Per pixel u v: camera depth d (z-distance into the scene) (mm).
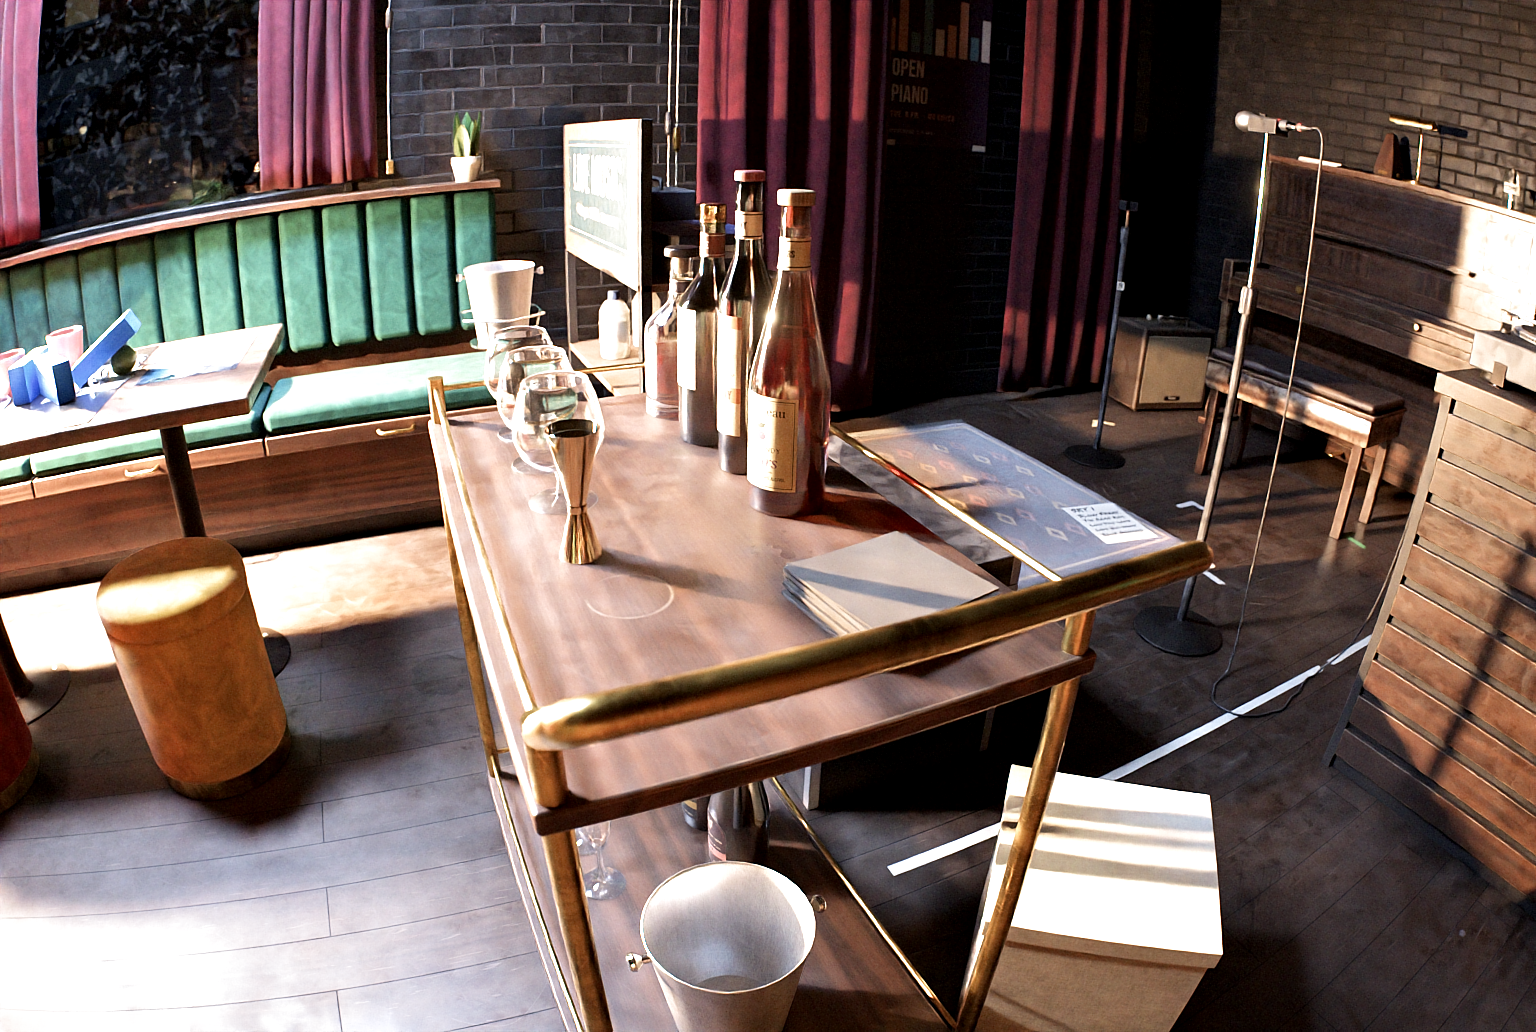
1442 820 1345
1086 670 656
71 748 1460
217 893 1215
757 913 980
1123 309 4357
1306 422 2755
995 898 1006
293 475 2331
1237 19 3706
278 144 2340
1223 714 1837
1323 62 3322
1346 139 3336
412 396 2392
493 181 2677
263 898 1231
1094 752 1732
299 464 2328
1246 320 1823
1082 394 4205
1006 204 3785
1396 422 2657
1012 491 3012
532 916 1088
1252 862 1403
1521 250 2394
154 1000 966
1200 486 3137
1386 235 2986
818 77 2999
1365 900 1268
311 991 1078
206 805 1408
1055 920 968
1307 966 1155
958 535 1622
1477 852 1255
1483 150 2672
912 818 1560
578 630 664
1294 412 2794
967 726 1685
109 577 1333
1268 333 3701
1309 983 1121
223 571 1397
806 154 3129
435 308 2800
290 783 1511
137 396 1392
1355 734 1568
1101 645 2117
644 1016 952
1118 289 3089
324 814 1449
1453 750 1340
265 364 1614
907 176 3516
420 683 1868
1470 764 1299
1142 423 3823
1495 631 1248
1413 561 1408
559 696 586
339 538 2504
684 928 967
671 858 1213
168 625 1272
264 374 1592
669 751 539
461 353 2976
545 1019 1112
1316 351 3466
